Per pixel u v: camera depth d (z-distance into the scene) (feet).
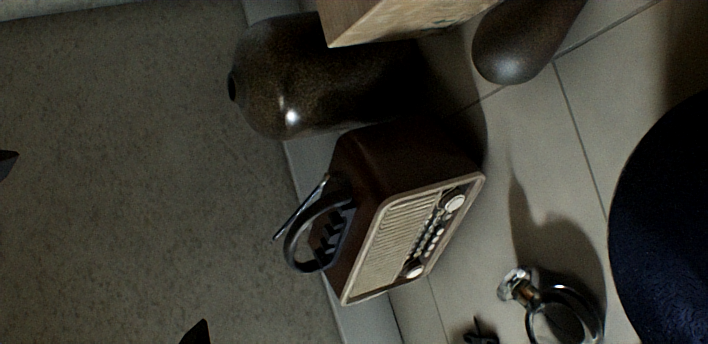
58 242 2.150
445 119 2.035
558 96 1.560
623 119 1.387
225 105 2.597
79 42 2.350
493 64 1.465
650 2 1.236
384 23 1.601
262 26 1.918
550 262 1.733
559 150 1.603
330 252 1.990
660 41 1.241
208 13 2.655
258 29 1.917
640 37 1.285
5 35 2.207
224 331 2.373
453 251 2.175
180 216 2.398
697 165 0.805
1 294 2.008
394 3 1.438
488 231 1.967
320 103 1.930
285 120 1.929
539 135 1.658
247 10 2.709
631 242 0.903
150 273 2.290
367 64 1.970
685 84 1.211
